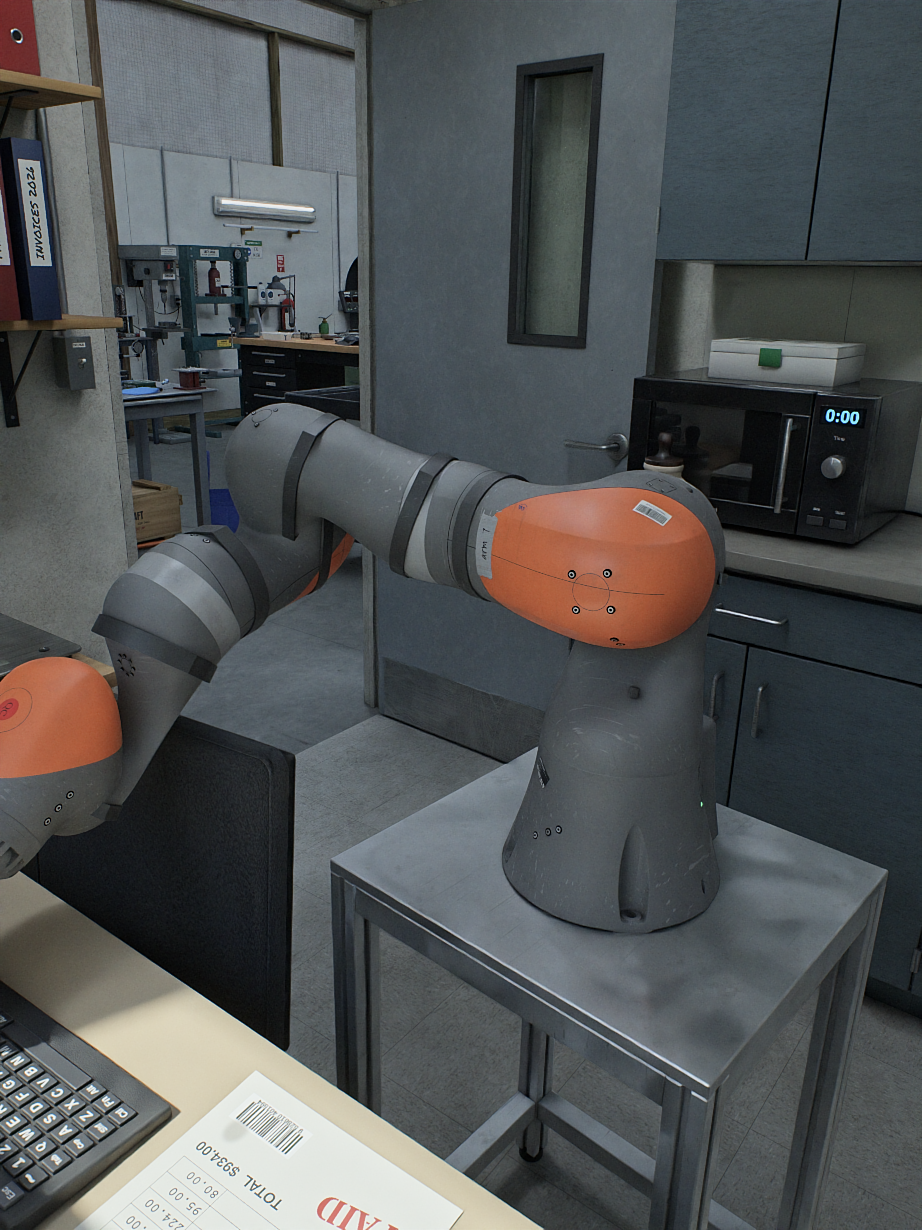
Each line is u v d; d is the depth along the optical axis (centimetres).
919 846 175.7
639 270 222.1
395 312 271.7
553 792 99.0
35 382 201.4
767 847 111.7
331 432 102.6
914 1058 181.8
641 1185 141.7
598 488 89.5
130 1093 77.9
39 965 93.8
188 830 110.6
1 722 87.4
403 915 101.4
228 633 100.3
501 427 258.3
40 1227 68.1
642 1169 142.0
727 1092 82.9
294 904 222.6
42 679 89.9
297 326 983.0
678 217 198.9
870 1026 189.4
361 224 277.1
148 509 452.9
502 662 279.2
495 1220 69.3
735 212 191.8
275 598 106.4
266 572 105.0
